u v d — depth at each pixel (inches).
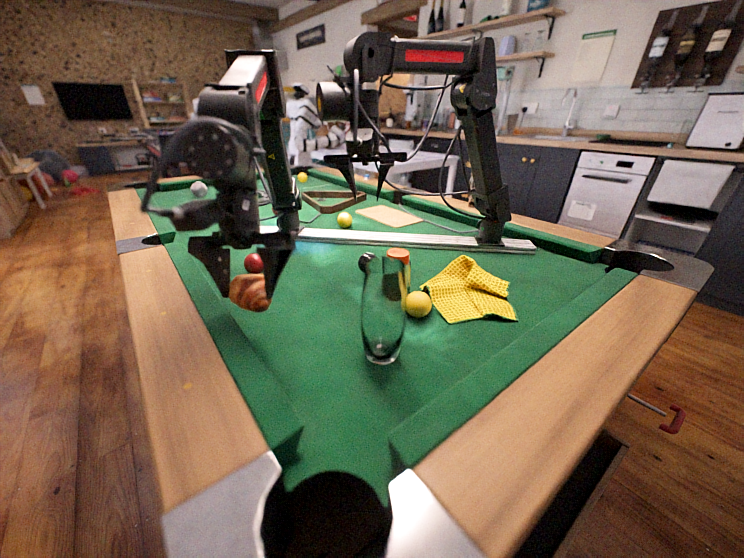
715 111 70.76
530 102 116.67
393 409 15.96
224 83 17.43
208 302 21.88
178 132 11.50
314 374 18.06
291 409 14.12
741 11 74.42
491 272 29.36
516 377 15.84
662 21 84.65
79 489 41.57
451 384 17.42
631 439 47.94
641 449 46.54
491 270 29.72
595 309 21.21
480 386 15.28
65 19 206.94
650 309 21.17
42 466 44.24
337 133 101.53
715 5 77.08
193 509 10.51
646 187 81.60
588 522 38.31
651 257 29.07
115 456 45.52
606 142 85.92
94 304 80.85
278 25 232.08
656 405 53.45
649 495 40.99
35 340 68.27
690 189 72.12
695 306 80.30
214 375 15.89
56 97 218.54
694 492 41.32
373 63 20.83
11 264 101.54
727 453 46.01
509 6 108.90
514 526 10.16
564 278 28.33
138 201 45.68
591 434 13.07
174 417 13.73
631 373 16.04
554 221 101.39
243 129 15.71
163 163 11.56
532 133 118.94
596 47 97.30
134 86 228.89
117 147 246.87
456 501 10.80
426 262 31.26
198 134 13.66
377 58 20.77
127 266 26.86
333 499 19.73
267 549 11.03
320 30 199.25
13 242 118.25
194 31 248.15
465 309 23.70
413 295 22.09
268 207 48.63
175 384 15.37
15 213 128.29
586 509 24.72
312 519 18.82
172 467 11.82
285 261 18.01
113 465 44.37
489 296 24.86
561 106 109.34
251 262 27.71
